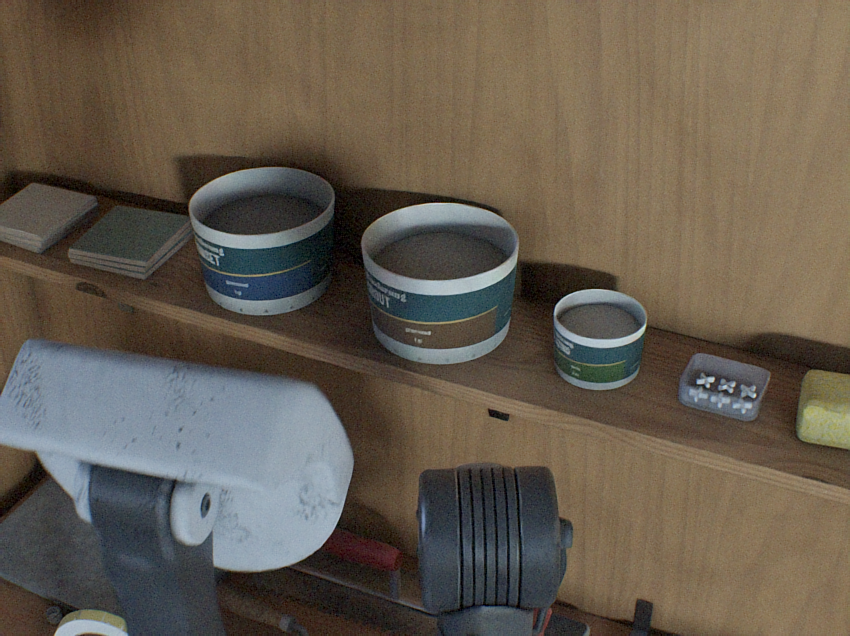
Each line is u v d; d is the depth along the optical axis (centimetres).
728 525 136.0
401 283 117.7
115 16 139.3
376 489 159.1
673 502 138.0
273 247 125.6
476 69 121.8
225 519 52.5
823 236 113.5
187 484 47.0
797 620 138.3
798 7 103.5
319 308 131.6
